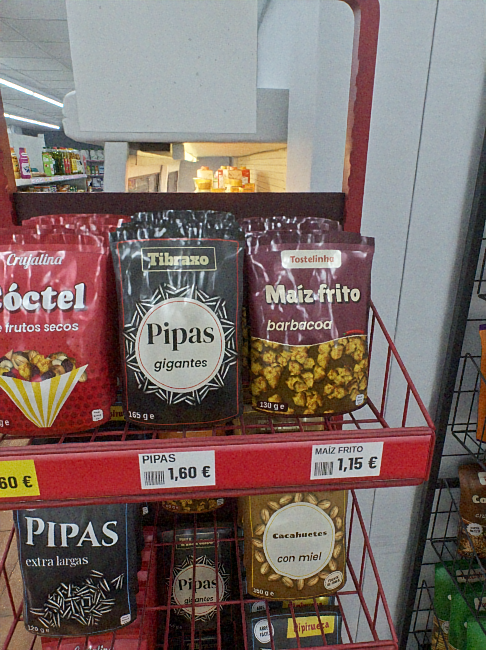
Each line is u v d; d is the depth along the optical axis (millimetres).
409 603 1206
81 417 434
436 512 1086
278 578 533
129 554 499
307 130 863
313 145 830
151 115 349
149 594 680
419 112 826
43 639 574
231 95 350
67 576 485
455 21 780
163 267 426
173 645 828
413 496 1142
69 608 488
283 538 525
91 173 13687
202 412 440
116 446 340
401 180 866
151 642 689
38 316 415
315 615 614
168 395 433
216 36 335
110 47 331
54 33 3271
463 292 906
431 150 852
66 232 460
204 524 746
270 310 446
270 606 631
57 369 420
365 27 539
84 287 425
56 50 3766
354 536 1170
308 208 615
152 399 433
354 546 1182
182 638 759
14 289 415
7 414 424
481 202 845
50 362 419
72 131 1061
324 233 493
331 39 772
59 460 336
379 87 805
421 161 857
